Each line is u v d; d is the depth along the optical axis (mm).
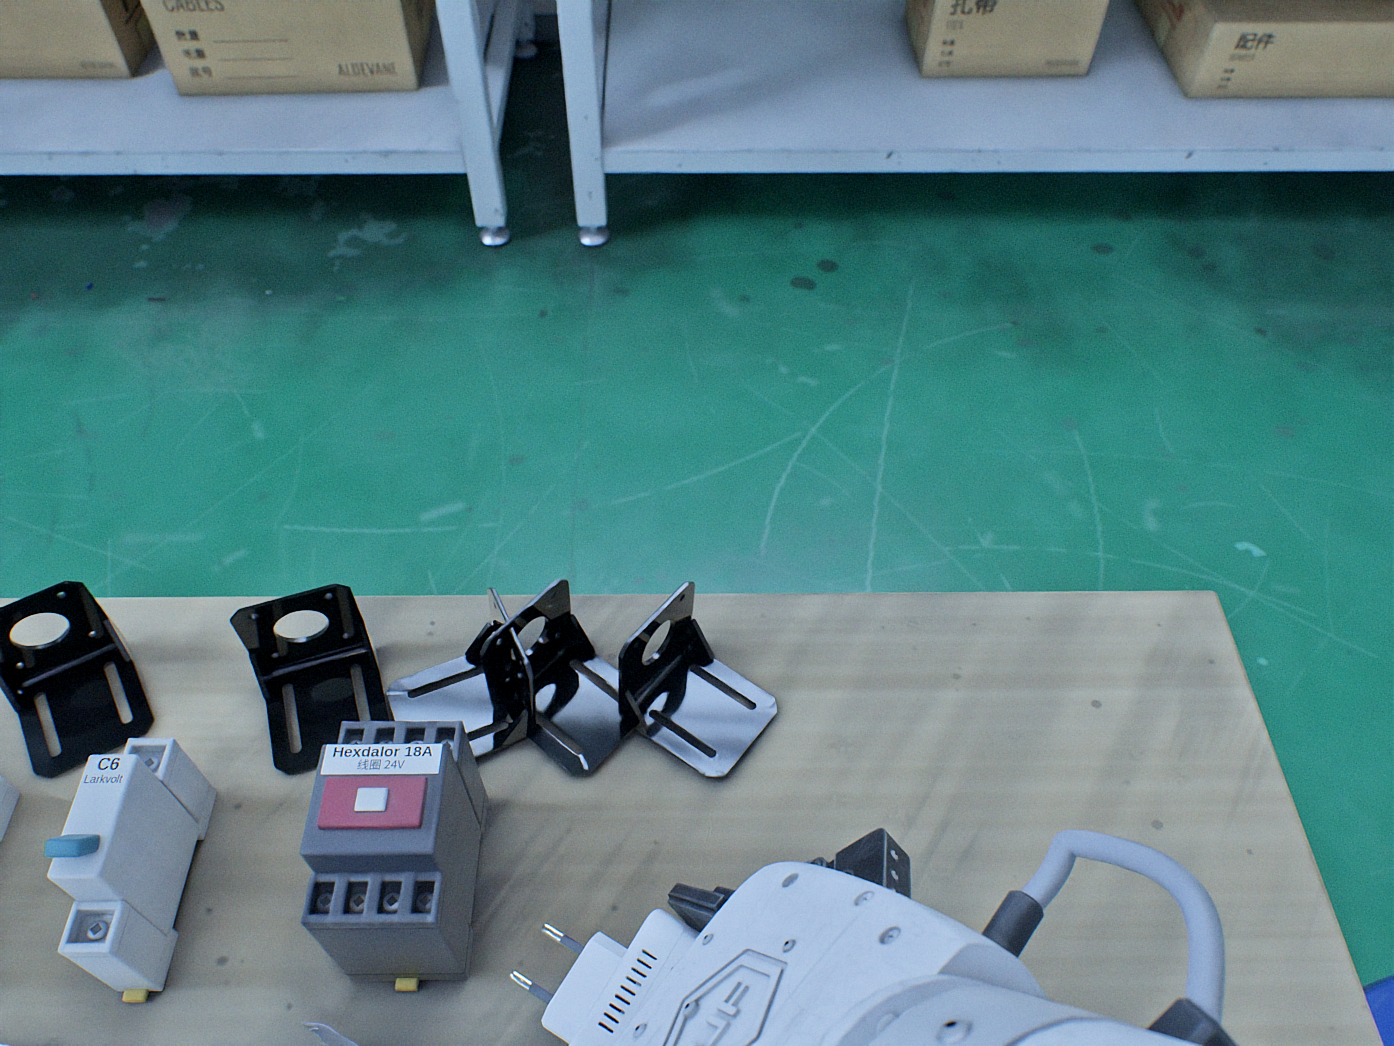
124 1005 405
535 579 1526
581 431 1698
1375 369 1790
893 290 1906
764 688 487
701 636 486
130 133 1846
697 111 1894
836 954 249
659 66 1983
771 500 1615
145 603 514
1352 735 1383
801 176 2111
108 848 369
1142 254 1969
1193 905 220
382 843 357
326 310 1868
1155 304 1886
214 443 1680
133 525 1582
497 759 466
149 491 1621
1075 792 458
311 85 1910
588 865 438
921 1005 204
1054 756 468
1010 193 2080
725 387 1759
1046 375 1778
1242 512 1604
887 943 243
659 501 1613
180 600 515
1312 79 1898
